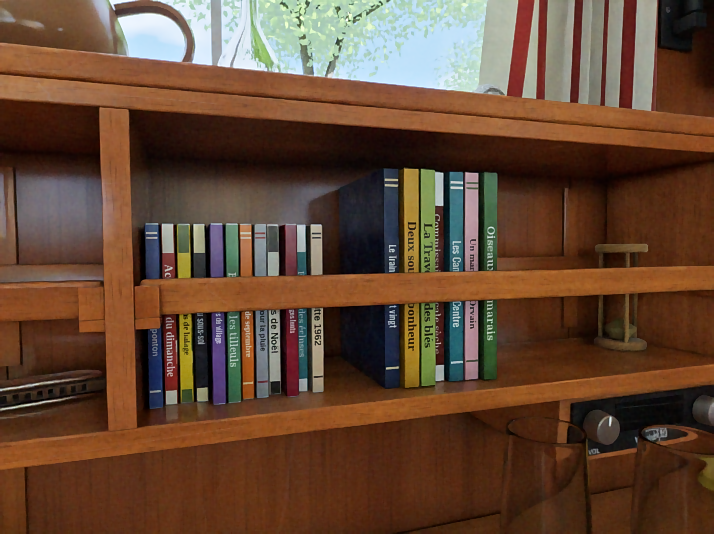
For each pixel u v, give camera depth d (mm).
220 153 476
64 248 473
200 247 387
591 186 666
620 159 526
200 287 354
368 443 578
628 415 482
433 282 412
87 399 402
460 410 413
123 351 330
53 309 326
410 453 595
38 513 474
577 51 596
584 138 442
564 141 437
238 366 388
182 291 350
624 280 476
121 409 331
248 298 365
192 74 338
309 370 422
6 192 453
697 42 716
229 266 383
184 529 517
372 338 450
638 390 473
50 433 326
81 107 322
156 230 371
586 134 443
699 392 512
